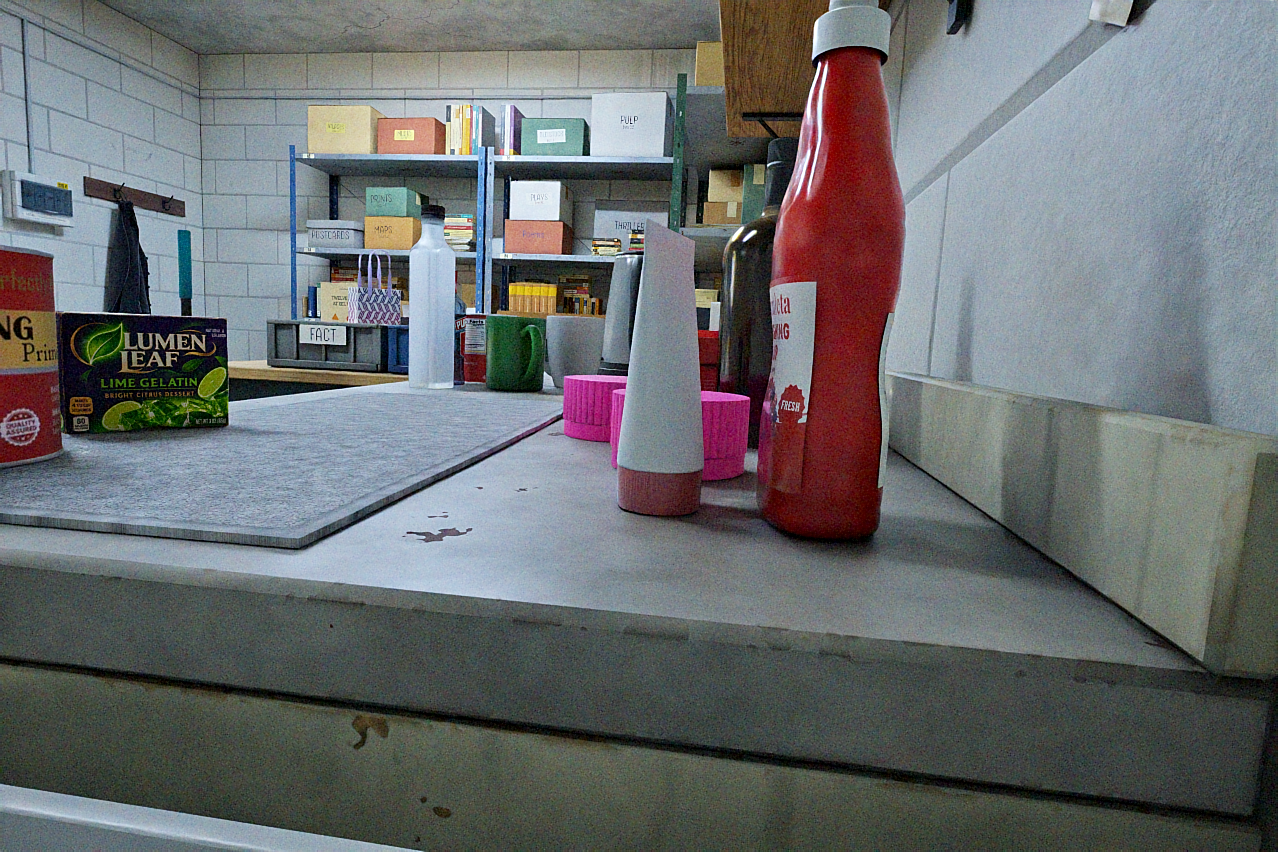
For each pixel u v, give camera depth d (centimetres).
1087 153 32.1
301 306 466.7
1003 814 18.2
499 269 444.1
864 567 24.5
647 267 28.1
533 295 399.0
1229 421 21.8
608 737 20.0
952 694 18.1
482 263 398.8
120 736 22.0
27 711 22.5
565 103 426.6
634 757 19.6
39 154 359.6
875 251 25.9
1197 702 17.2
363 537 25.3
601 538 26.6
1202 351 23.3
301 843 15.7
